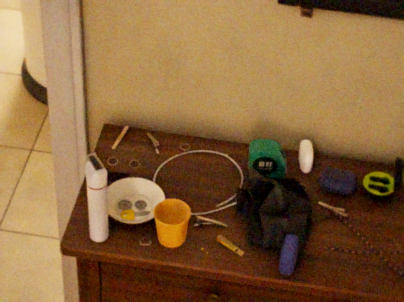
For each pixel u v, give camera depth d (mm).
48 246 3095
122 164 2163
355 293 1959
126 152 2186
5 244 3096
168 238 2001
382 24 2001
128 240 2029
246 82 2137
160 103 2207
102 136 2216
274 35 2057
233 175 2149
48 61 2171
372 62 2058
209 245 2025
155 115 2229
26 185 3254
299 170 2163
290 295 2013
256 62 2103
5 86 3553
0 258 3061
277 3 2011
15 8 3833
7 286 2994
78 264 2057
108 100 2225
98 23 2109
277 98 2149
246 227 2057
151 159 2174
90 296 2109
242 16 2042
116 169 2153
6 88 3546
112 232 2041
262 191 2073
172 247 2019
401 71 2059
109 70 2176
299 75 2105
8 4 3847
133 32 2108
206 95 2174
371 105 2121
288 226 2016
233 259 2003
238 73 2127
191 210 2083
